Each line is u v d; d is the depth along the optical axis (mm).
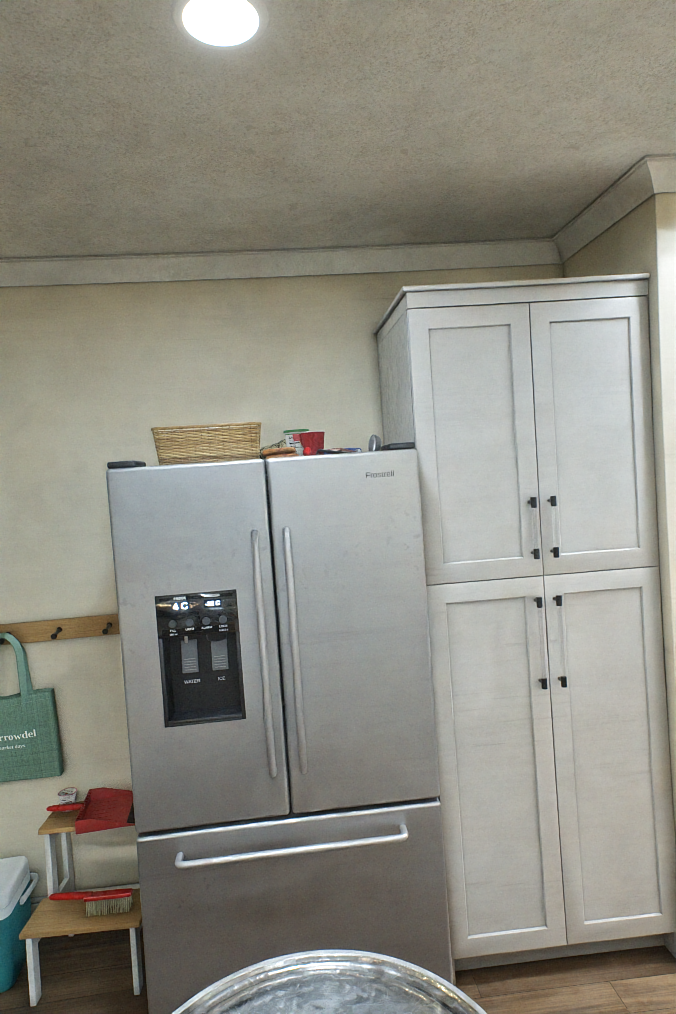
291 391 2668
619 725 2219
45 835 2438
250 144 1765
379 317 2688
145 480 1888
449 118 1708
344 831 1988
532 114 1722
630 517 2190
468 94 1607
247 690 1942
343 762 1978
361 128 1724
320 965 1124
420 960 2027
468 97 1620
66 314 2576
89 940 2573
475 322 2106
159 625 1908
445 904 2028
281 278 2645
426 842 2013
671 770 2238
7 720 2531
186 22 1286
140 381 2612
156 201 2075
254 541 1862
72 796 2548
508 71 1528
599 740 2215
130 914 2310
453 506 2134
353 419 2697
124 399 2609
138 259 2535
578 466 2166
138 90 1500
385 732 1986
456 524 2137
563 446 2158
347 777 1982
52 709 2569
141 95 1519
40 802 2650
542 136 1841
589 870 2231
